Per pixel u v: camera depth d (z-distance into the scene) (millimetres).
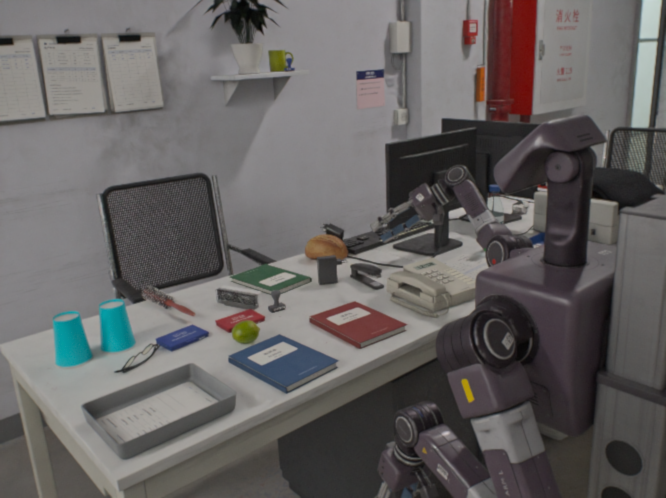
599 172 2325
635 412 977
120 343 1541
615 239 2149
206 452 1200
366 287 1886
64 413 1288
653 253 913
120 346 1541
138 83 2559
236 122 2927
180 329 1624
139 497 1123
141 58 2551
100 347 1569
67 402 1329
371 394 1677
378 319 1617
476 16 3704
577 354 974
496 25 3865
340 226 3488
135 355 1525
